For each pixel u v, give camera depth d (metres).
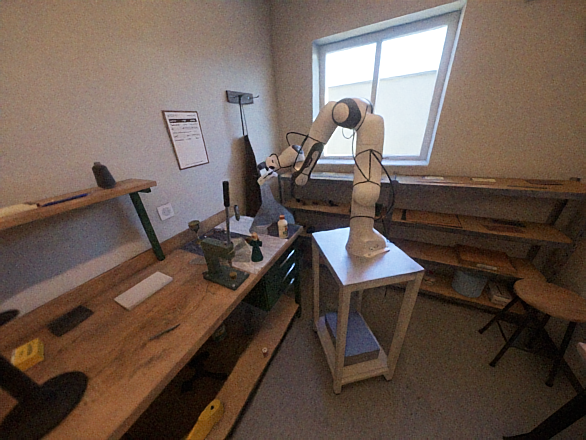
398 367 1.365
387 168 1.794
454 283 1.769
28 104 0.686
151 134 1.037
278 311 1.629
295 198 2.332
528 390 1.206
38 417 0.506
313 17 1.584
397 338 1.106
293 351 1.511
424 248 1.814
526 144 1.347
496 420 1.100
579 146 1.248
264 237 1.286
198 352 1.374
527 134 1.326
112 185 0.817
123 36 0.880
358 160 0.843
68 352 0.681
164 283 0.943
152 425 1.046
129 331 0.738
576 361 1.213
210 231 1.377
